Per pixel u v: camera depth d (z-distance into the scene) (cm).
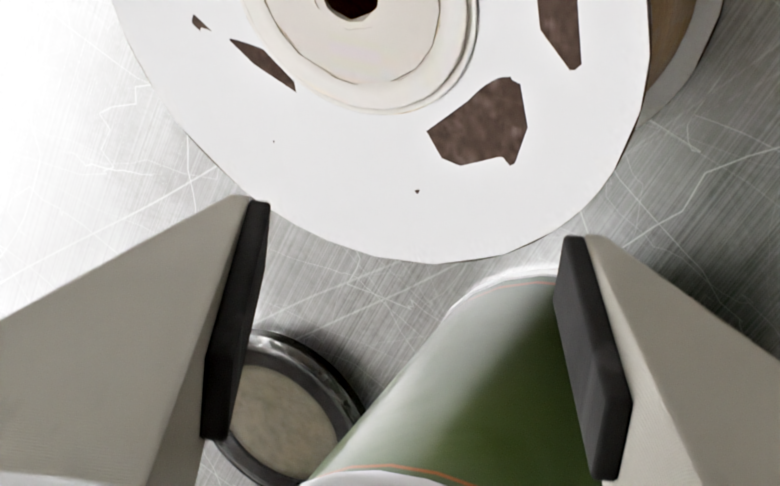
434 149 27.1
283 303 37.8
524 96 25.4
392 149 27.6
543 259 32.8
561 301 13.0
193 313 10.1
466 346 31.2
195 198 37.3
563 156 25.6
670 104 29.1
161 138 36.8
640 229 31.0
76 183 39.4
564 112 25.2
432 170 27.3
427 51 25.8
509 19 24.8
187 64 28.9
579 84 24.7
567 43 24.4
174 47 28.9
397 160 27.6
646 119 29.2
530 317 31.4
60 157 39.1
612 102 24.5
